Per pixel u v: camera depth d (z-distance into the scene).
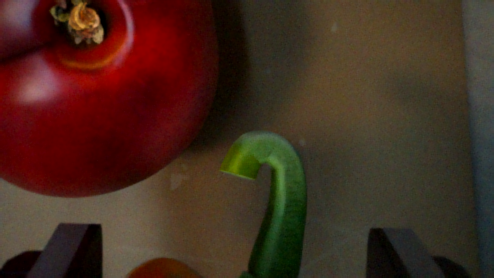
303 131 0.240
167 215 0.237
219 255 0.243
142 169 0.179
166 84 0.169
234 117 0.234
